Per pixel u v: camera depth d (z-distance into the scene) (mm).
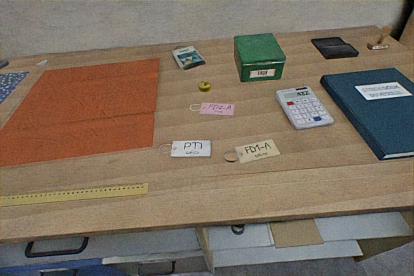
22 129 577
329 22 855
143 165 479
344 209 388
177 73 717
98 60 810
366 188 412
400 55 707
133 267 826
